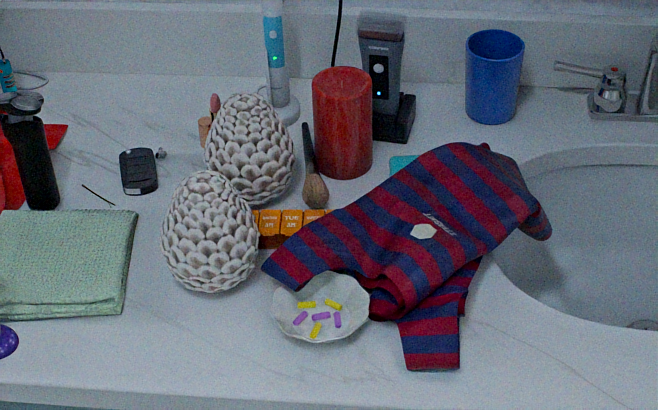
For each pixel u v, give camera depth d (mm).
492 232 1153
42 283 1142
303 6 1402
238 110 1188
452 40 1395
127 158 1308
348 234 1156
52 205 1252
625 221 1405
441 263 1101
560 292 1383
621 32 1364
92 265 1163
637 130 1354
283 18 1302
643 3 1357
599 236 1415
